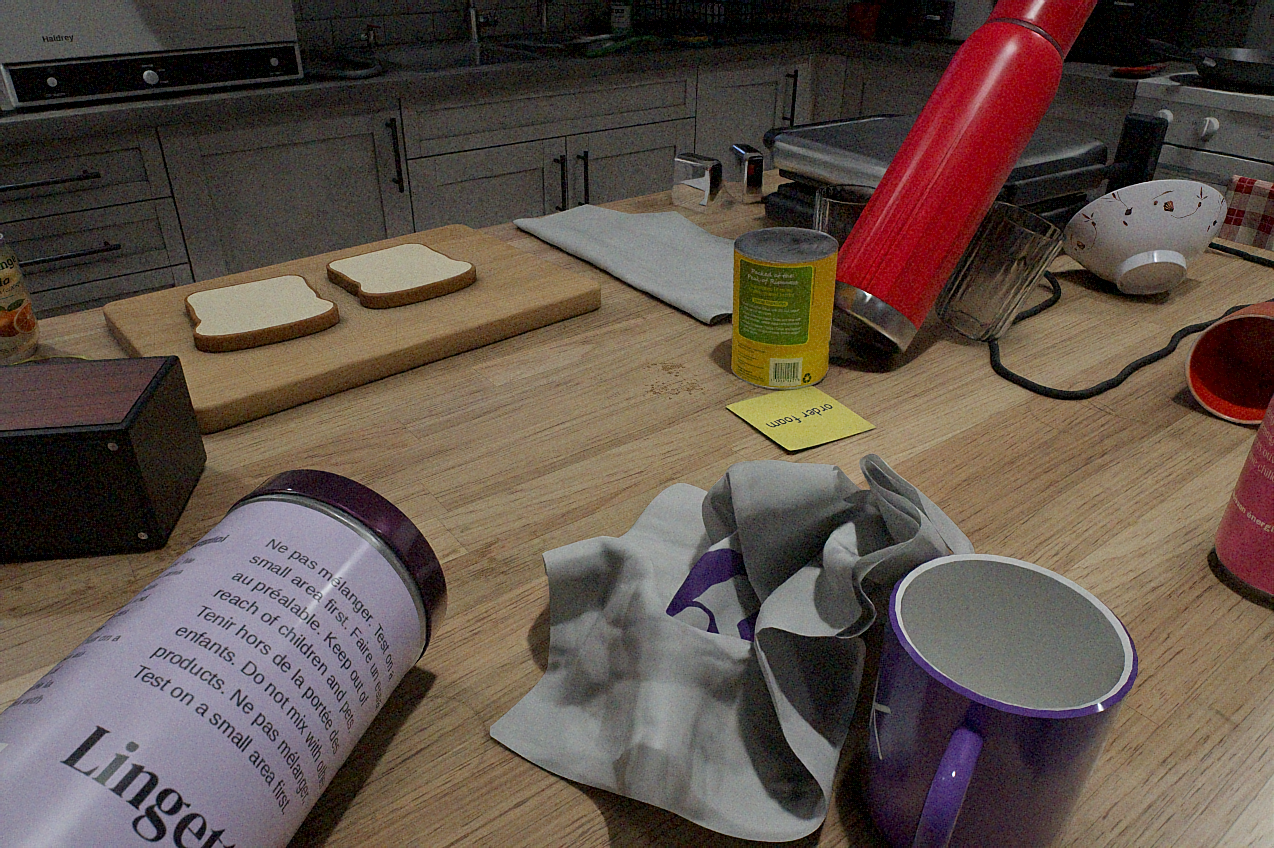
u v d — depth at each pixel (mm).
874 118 1103
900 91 2563
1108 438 602
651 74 2396
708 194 1046
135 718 262
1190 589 465
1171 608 452
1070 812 304
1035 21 660
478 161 2191
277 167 1915
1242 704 396
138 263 1816
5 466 450
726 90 2586
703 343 735
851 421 619
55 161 1663
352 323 713
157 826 247
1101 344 737
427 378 677
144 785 251
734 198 1119
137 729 260
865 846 335
